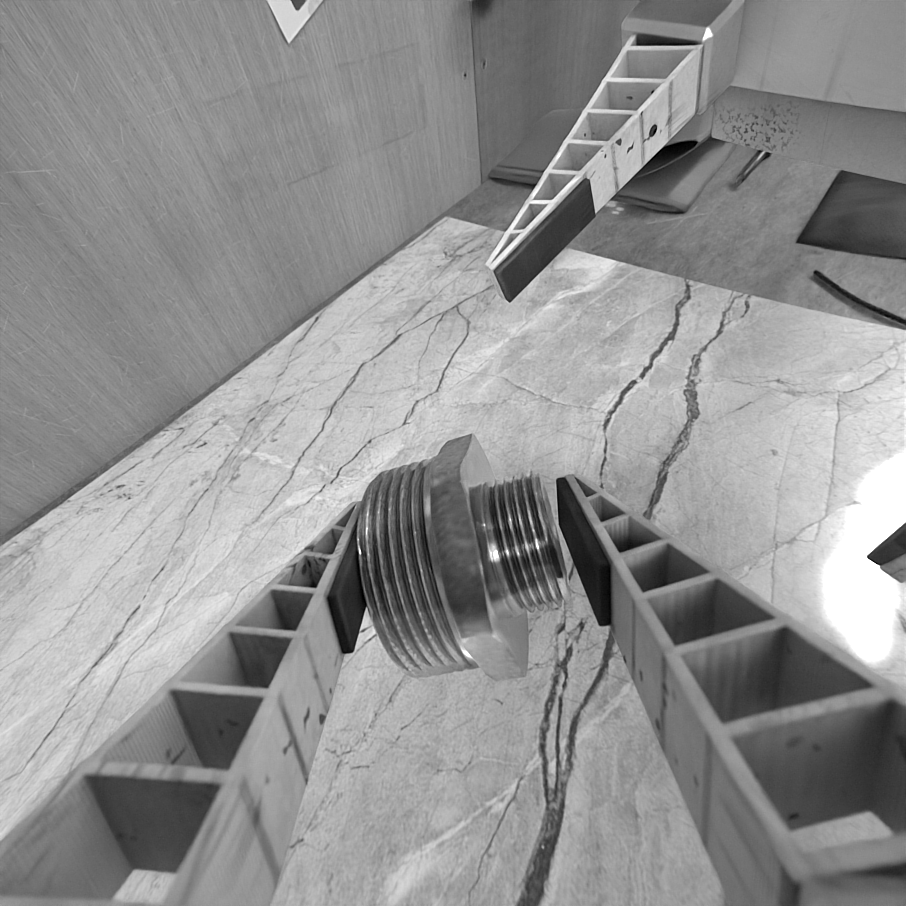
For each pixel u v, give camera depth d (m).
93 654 0.246
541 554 0.080
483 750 0.197
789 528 0.239
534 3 0.484
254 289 0.368
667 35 0.117
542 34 0.512
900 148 0.113
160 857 0.050
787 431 0.275
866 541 0.231
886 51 0.100
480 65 0.459
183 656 0.239
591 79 0.623
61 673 0.243
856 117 0.115
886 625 0.208
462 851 0.179
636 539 0.078
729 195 0.446
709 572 0.062
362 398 0.339
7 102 0.236
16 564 0.288
